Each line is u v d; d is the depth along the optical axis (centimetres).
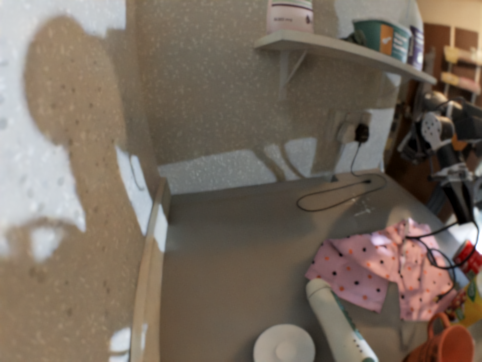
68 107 11.9
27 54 5.8
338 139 44.5
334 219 39.3
